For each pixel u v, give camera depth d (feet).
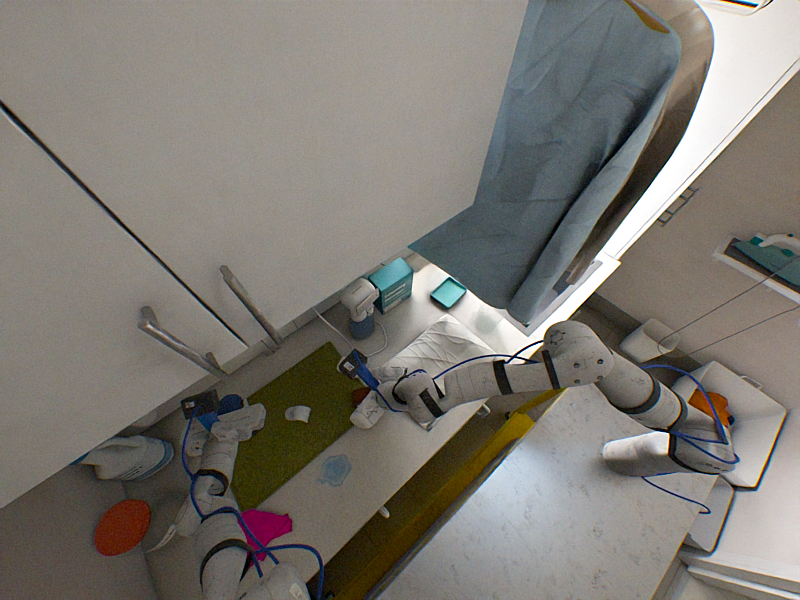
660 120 1.570
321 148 1.088
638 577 2.373
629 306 6.569
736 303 5.012
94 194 0.752
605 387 1.892
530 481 2.747
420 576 2.384
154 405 1.386
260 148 0.945
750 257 4.230
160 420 3.084
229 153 0.895
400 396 2.192
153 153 0.773
